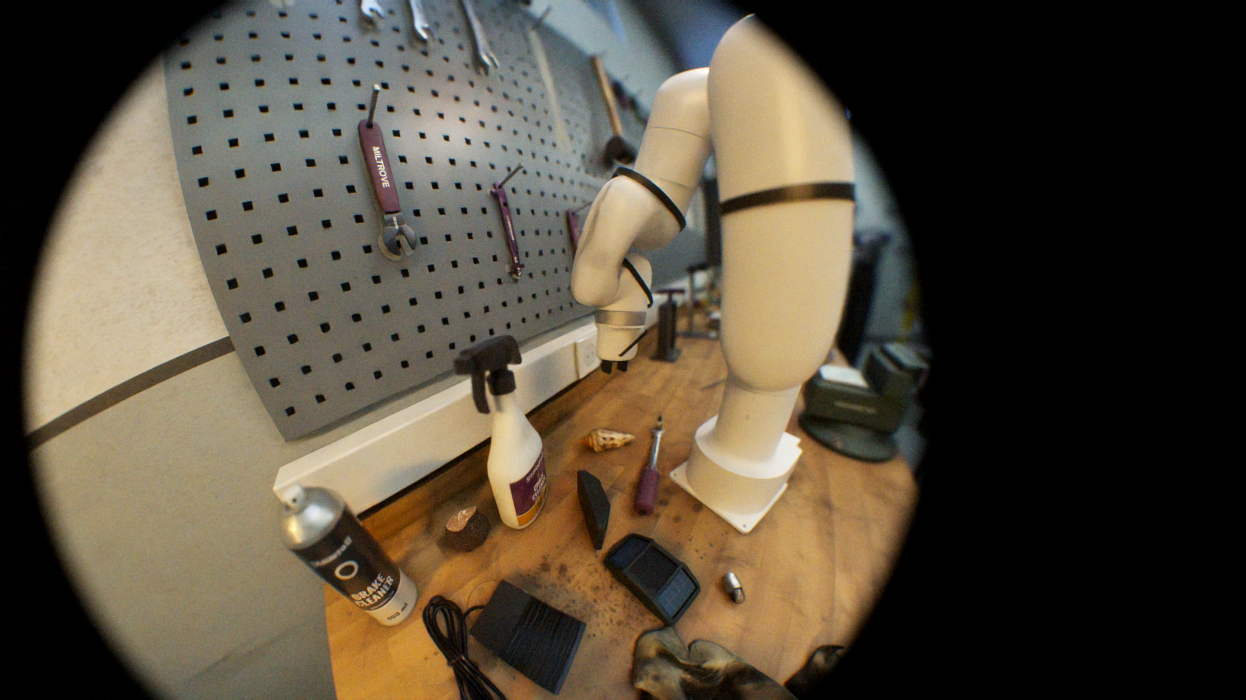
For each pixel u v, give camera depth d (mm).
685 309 1102
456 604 216
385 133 214
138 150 89
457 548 274
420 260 280
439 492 363
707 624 131
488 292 348
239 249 169
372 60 173
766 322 105
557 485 354
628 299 281
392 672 158
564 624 165
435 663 165
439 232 285
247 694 212
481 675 148
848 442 179
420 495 343
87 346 101
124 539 128
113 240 100
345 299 241
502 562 259
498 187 311
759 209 84
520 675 145
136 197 103
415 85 211
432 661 167
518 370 365
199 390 180
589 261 260
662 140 157
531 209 363
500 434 262
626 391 554
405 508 332
